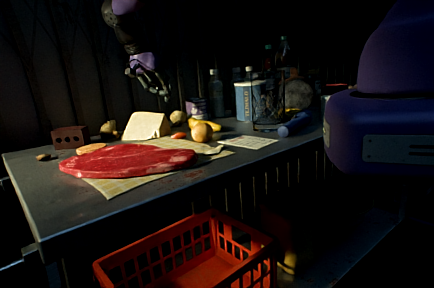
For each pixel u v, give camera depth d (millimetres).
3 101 871
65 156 682
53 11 892
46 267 823
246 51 1441
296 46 1701
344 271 998
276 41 1549
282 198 1037
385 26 395
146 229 1251
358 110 335
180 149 598
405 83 390
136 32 750
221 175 503
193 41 1247
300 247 978
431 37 368
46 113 920
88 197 442
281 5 1562
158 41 1145
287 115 864
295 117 763
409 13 381
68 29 943
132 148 633
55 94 948
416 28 371
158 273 1052
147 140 781
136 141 779
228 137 748
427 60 375
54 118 957
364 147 323
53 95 945
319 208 1420
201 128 688
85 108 1012
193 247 1052
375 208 1391
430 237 1519
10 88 876
